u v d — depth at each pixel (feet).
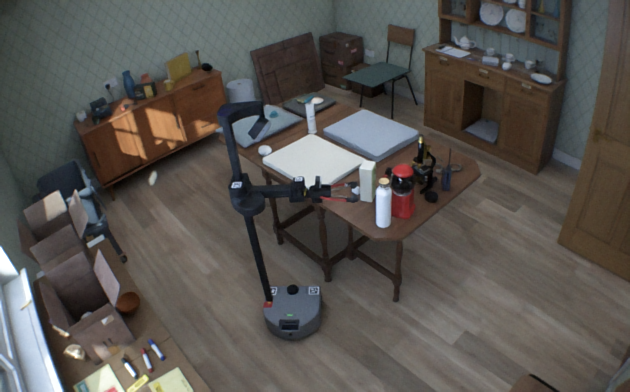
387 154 8.470
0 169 8.799
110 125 11.449
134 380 4.930
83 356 5.128
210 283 9.566
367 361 7.608
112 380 4.905
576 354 6.835
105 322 4.966
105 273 5.288
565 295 8.047
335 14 16.922
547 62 10.687
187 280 9.692
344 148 8.890
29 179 11.434
